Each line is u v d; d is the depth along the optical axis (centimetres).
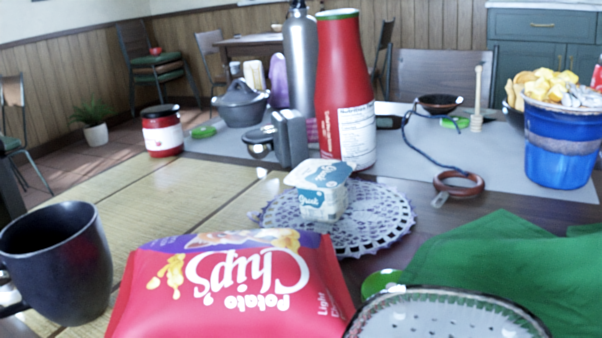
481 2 262.0
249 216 42.8
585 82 209.6
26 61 292.8
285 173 55.0
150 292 22.9
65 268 26.1
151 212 47.5
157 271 24.1
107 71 368.2
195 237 27.0
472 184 47.5
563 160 41.8
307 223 41.9
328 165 42.3
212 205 48.0
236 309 22.9
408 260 35.3
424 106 72.2
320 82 49.3
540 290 29.5
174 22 395.7
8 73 280.2
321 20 45.8
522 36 216.8
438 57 117.7
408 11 288.5
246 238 26.7
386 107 82.4
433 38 288.3
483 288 30.6
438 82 119.0
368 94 49.3
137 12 388.6
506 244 31.5
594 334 24.5
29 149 305.2
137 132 354.4
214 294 23.0
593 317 25.9
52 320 27.9
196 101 423.1
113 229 44.3
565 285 29.4
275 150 58.7
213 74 399.1
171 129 63.7
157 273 23.9
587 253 28.7
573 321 26.0
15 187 40.0
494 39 225.3
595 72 44.9
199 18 379.1
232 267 24.1
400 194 46.3
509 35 220.1
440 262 34.2
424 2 280.4
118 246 40.8
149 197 51.5
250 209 46.3
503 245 31.6
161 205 49.1
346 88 47.9
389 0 291.6
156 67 351.7
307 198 40.4
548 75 42.9
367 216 42.1
